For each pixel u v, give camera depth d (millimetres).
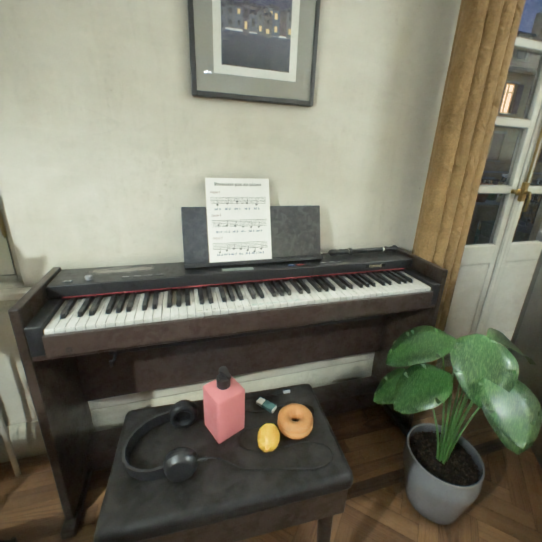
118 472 677
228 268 1083
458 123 1095
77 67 885
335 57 1086
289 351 1373
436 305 1176
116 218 1046
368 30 1090
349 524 1042
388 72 1160
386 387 1036
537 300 1287
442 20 1157
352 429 1400
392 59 1149
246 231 1113
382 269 1241
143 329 845
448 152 1127
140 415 821
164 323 858
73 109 914
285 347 1360
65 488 951
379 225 1375
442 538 1016
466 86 1056
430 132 1298
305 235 1189
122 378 1175
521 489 1178
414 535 1020
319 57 1071
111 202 1026
